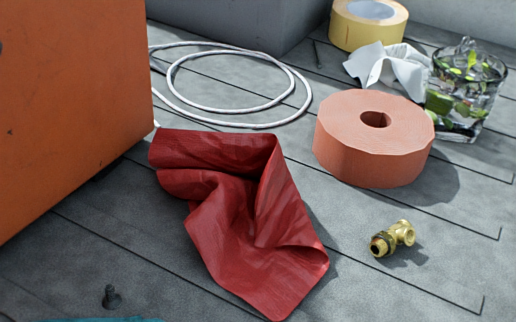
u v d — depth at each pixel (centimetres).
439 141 63.2
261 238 47.5
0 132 38.3
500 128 66.1
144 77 51.6
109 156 51.1
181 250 46.4
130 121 52.1
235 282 43.5
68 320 39.6
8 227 42.4
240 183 48.1
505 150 62.8
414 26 90.2
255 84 69.9
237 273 44.4
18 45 37.0
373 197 54.1
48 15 38.5
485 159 61.0
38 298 41.2
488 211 53.9
